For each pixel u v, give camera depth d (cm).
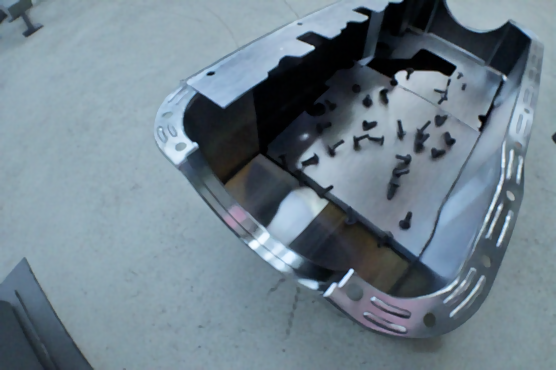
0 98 56.0
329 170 34.2
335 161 34.7
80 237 35.6
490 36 38.5
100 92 52.6
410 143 34.9
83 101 51.4
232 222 21.3
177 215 37.5
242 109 29.0
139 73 55.2
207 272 33.5
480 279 14.2
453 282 14.3
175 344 28.9
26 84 57.9
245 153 35.0
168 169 41.5
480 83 39.5
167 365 27.6
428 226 30.0
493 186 18.6
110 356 27.6
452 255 18.1
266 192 34.0
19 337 24.3
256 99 35.7
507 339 27.6
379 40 45.0
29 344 25.1
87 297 31.2
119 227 36.5
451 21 42.0
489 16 77.1
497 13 80.2
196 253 34.7
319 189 33.8
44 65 62.1
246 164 36.2
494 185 18.5
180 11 71.5
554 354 25.5
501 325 28.7
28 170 42.2
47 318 28.7
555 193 38.8
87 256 34.1
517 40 35.2
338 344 29.0
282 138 36.9
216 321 30.5
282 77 37.0
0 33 86.5
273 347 29.0
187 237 35.9
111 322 29.7
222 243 35.5
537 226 35.6
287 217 32.2
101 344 28.2
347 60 45.0
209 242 35.5
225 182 34.8
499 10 82.5
